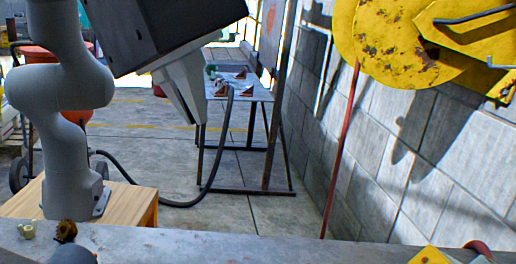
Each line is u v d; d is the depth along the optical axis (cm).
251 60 635.5
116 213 104.2
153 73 29.5
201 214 235.1
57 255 49.9
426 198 132.5
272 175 279.0
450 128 121.9
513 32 94.1
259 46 277.2
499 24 93.9
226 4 21.1
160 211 239.0
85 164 97.9
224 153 314.9
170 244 61.7
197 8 20.8
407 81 105.7
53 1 76.4
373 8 99.4
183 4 20.6
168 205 245.1
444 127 124.8
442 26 96.2
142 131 362.8
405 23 99.6
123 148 327.8
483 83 107.0
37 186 118.5
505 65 93.2
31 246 61.8
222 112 409.4
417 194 137.8
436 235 126.1
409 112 145.3
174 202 242.4
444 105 125.2
